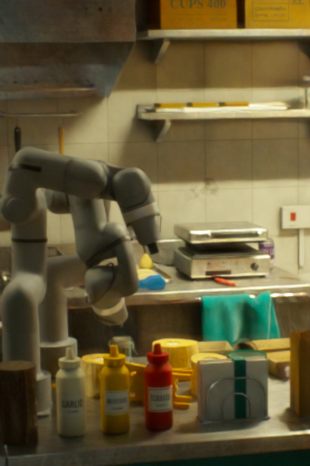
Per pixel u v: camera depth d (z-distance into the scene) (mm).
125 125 4641
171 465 2300
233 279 4336
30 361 2477
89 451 2230
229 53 4695
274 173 4794
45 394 2487
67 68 4527
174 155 4697
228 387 2403
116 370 2317
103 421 2337
